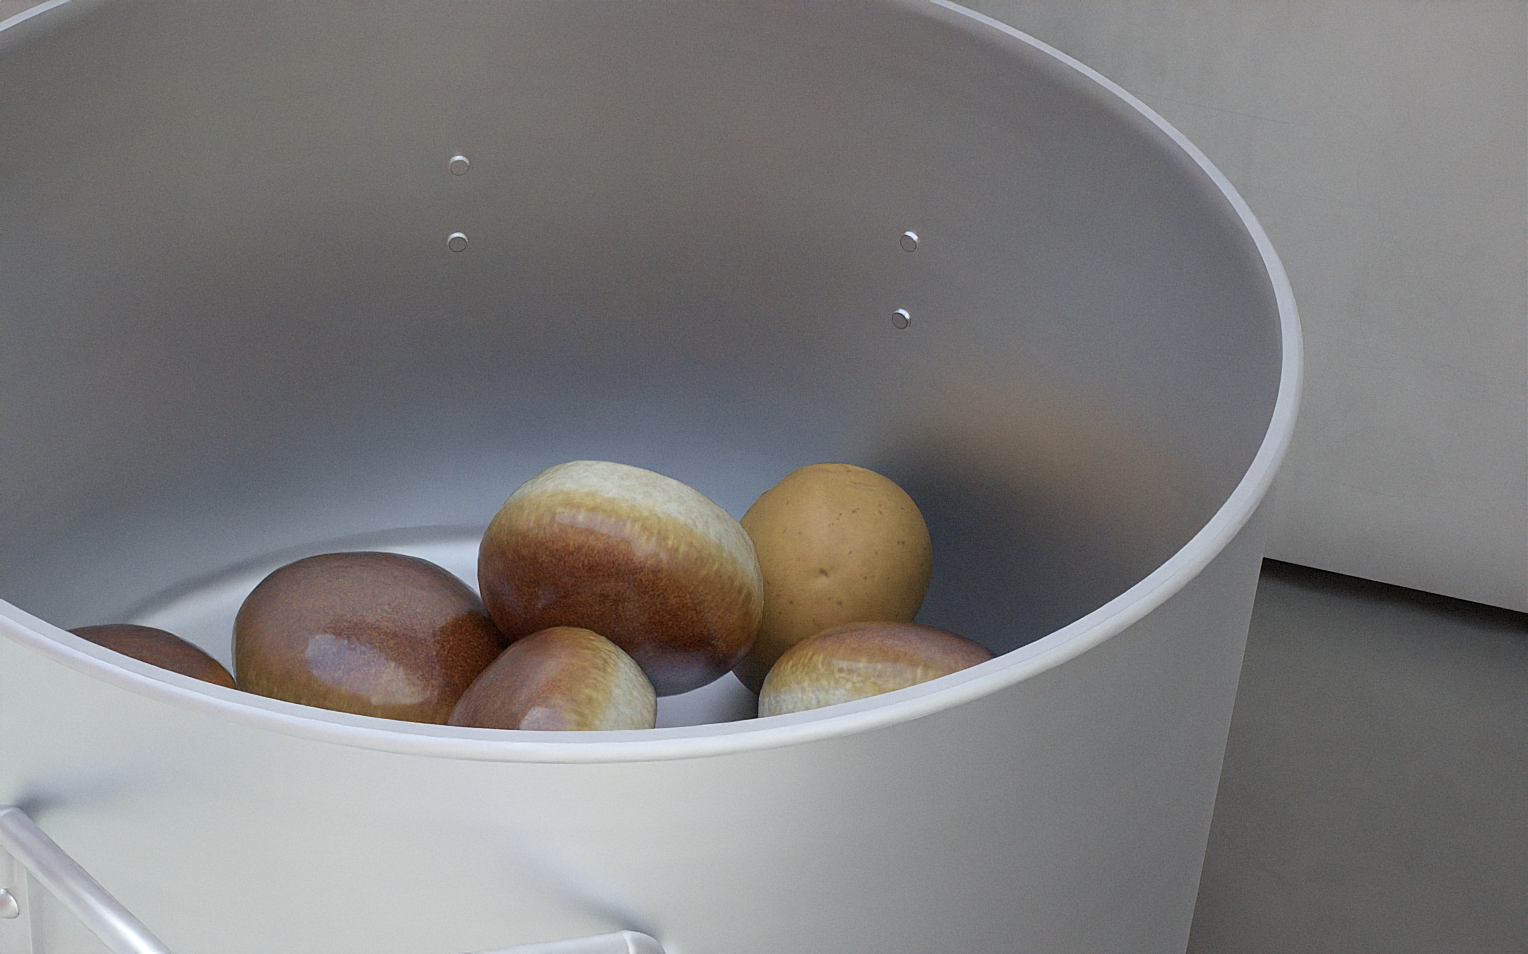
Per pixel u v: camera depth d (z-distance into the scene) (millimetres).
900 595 1090
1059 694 786
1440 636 1228
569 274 1139
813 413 1146
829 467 1110
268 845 762
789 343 1135
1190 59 1138
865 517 1086
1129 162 1000
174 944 791
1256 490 833
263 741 744
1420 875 1119
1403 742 1176
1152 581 798
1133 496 1041
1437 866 1123
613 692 1006
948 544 1137
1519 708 1196
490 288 1141
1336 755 1168
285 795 752
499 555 1059
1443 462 1198
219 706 740
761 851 766
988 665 768
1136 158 997
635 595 1041
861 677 1026
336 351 1141
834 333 1125
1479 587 1223
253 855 765
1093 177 1018
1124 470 1043
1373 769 1163
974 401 1100
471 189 1117
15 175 1017
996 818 797
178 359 1108
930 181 1072
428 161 1108
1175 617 813
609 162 1113
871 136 1077
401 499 1186
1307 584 1250
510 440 1179
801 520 1087
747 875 769
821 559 1081
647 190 1118
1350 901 1106
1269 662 1209
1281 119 1141
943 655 1030
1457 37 1107
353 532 1188
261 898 772
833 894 782
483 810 747
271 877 768
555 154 1112
